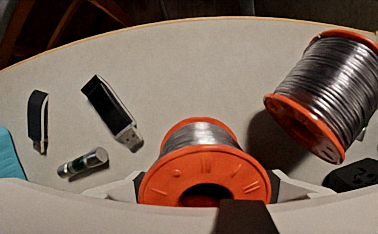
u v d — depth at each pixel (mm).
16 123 108
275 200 71
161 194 60
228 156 57
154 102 106
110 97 96
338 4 209
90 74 101
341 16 212
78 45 95
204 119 106
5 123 108
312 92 62
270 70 101
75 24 709
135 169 118
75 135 111
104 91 95
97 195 56
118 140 113
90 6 688
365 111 51
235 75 102
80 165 104
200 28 95
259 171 58
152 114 108
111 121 99
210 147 55
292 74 76
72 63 98
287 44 97
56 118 108
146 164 117
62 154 116
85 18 704
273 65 101
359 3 166
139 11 709
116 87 103
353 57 53
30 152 116
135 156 116
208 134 77
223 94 105
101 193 58
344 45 55
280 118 96
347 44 55
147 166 118
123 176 120
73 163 105
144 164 117
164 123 110
